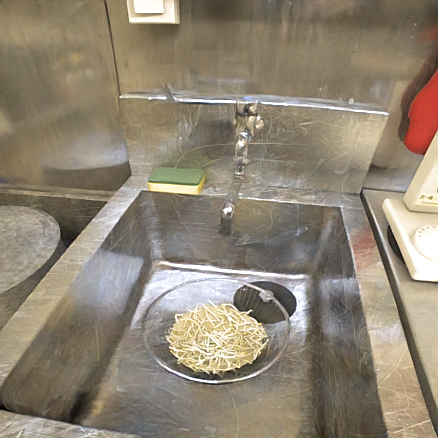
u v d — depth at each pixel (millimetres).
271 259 727
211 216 655
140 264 682
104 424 459
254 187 643
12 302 515
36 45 523
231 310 618
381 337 353
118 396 499
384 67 480
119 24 484
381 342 347
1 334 342
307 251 692
